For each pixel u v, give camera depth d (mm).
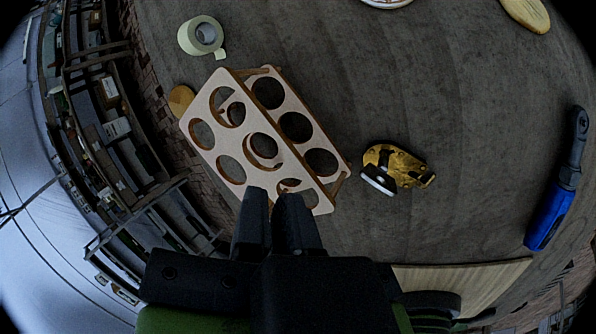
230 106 221
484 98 111
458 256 223
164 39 212
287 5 134
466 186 167
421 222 223
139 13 187
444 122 146
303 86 188
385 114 170
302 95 195
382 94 160
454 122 140
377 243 284
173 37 204
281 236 100
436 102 139
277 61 181
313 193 277
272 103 217
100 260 1382
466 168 157
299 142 213
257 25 159
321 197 156
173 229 2384
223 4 150
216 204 2220
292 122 222
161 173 1872
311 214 100
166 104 1538
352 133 198
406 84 143
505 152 123
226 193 385
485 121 122
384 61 139
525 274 159
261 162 249
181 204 2296
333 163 232
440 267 244
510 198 140
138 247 1624
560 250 93
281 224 102
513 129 107
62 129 1053
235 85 125
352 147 208
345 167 200
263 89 210
